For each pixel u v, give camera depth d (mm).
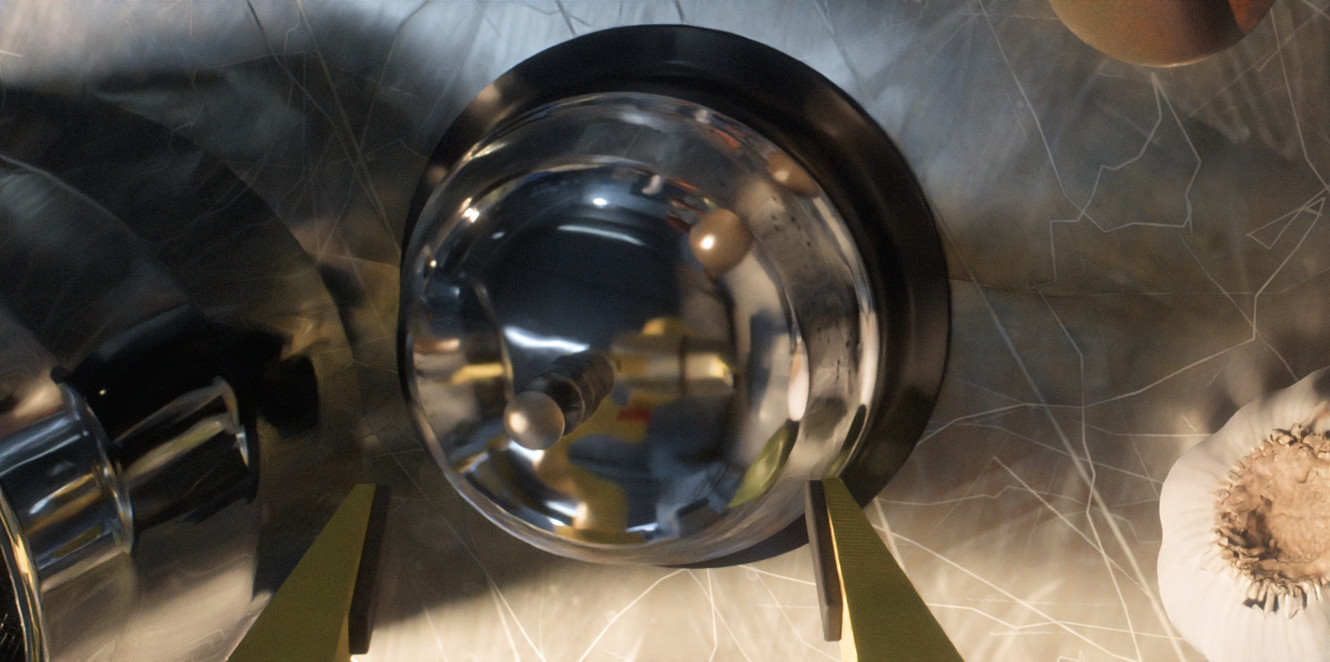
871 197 354
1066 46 351
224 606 339
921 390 362
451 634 384
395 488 379
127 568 308
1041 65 352
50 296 312
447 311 326
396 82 363
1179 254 356
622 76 351
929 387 363
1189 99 350
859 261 342
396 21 361
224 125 368
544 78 357
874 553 282
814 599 375
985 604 372
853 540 285
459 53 361
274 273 360
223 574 335
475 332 324
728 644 379
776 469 333
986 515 369
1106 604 370
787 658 378
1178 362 360
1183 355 360
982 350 363
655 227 322
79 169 341
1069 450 365
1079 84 352
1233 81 349
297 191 369
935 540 371
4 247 313
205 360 334
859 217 347
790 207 336
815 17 354
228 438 335
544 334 321
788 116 351
